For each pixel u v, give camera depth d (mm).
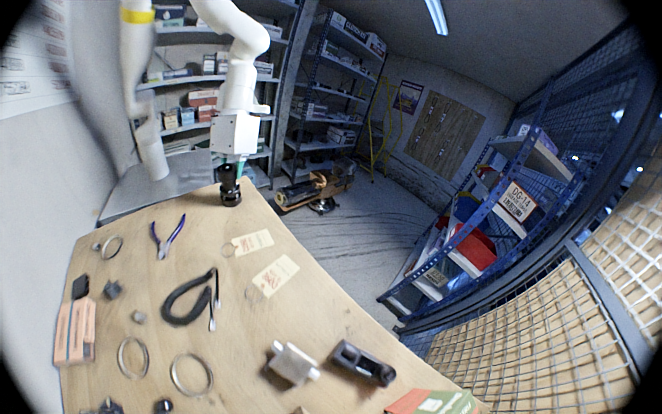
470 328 396
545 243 226
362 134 3028
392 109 2507
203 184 436
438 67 1596
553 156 180
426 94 1964
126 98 149
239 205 371
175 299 158
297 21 727
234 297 212
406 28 1002
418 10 606
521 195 349
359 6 847
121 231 179
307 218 1649
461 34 619
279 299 235
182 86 798
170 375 71
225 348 144
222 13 117
